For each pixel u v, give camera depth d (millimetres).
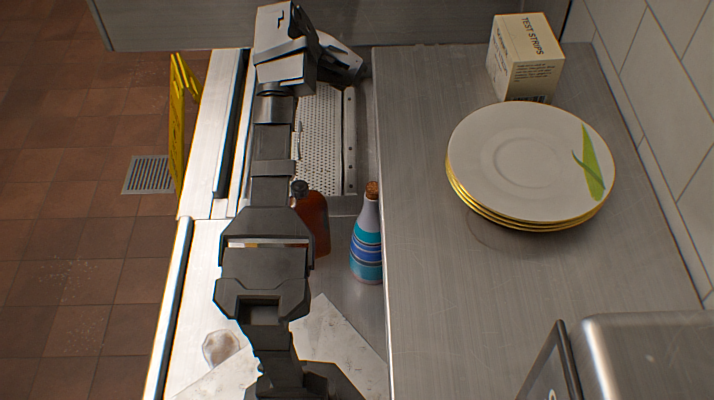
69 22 3216
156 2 855
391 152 676
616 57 726
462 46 796
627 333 235
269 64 684
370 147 1533
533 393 286
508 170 627
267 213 643
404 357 522
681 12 577
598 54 780
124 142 2637
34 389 1935
